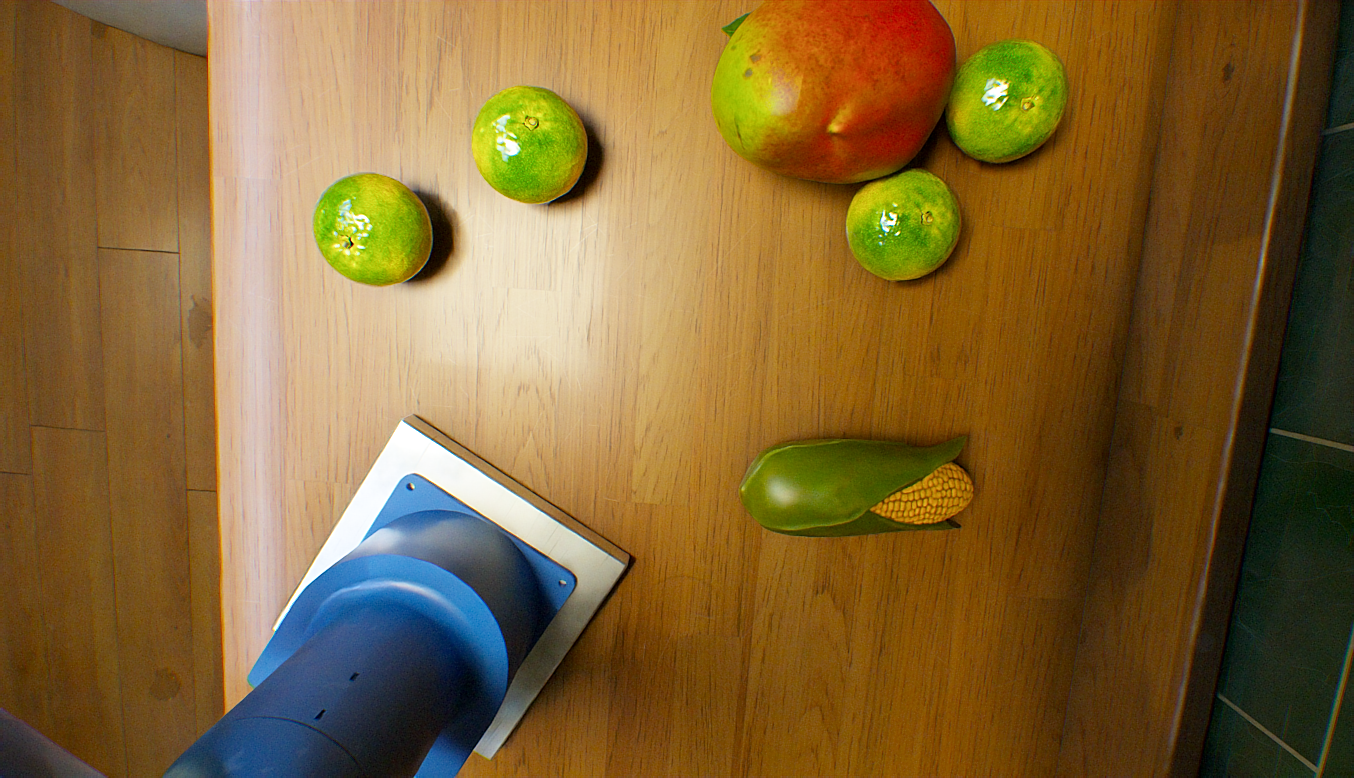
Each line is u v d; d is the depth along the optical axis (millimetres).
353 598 324
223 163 388
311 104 384
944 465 373
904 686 435
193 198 1262
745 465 414
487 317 401
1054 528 421
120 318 1292
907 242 342
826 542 421
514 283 398
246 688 433
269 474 413
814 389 408
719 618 428
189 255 1276
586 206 393
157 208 1264
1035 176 392
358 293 399
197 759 214
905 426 411
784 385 408
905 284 400
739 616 428
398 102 384
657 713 436
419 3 377
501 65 382
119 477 1335
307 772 215
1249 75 324
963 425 412
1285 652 303
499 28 379
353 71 381
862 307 402
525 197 353
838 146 299
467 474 396
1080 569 425
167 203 1263
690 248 396
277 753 216
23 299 1286
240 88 382
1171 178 375
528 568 396
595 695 434
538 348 404
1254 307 314
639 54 381
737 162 390
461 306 400
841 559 423
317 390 406
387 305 400
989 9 379
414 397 407
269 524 418
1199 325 347
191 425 1321
